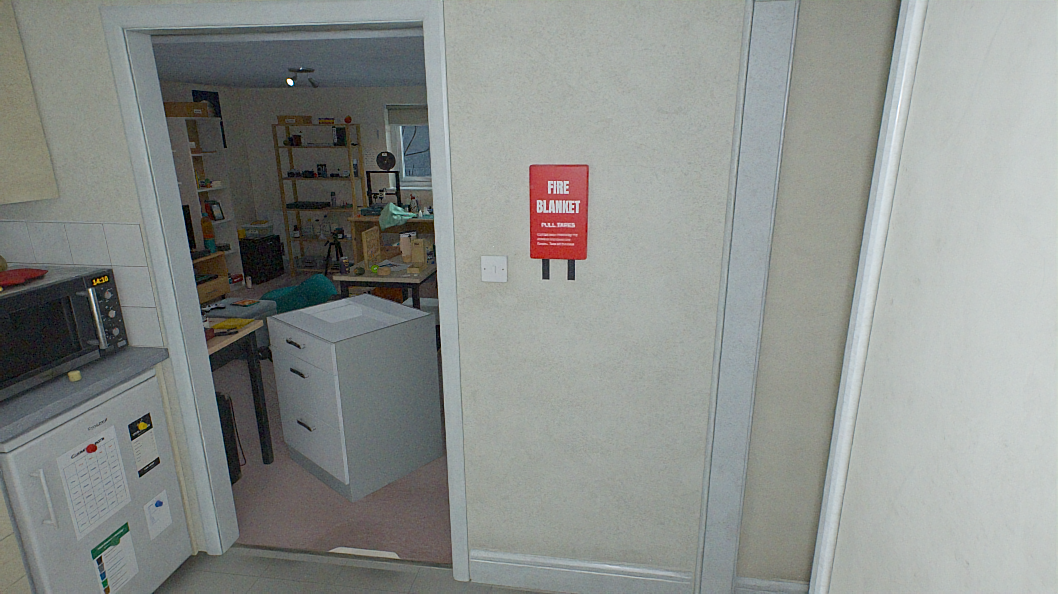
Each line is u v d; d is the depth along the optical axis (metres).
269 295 5.164
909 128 0.676
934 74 0.627
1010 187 0.499
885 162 0.701
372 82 6.079
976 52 0.555
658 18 1.646
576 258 1.835
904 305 0.671
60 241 2.148
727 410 1.860
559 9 1.679
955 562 0.559
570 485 2.116
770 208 1.669
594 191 1.808
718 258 1.807
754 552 2.077
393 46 2.727
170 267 2.117
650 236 1.820
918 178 0.650
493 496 2.180
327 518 2.670
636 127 1.736
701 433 1.980
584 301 1.912
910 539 0.641
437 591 2.245
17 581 1.733
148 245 2.087
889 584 0.686
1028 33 0.486
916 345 0.641
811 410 1.899
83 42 1.926
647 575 2.155
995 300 0.512
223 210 6.397
